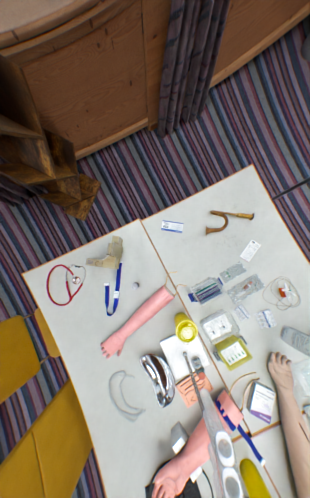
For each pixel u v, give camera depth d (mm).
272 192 1561
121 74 1116
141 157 1567
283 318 779
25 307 1499
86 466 1453
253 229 796
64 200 1268
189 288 781
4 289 1505
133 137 1574
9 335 896
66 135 1273
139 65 1126
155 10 996
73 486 810
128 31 996
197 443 676
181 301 779
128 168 1561
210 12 1006
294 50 1609
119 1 910
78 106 1149
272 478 753
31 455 712
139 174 1560
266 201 802
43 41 892
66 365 762
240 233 795
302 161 1574
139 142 1573
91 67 1029
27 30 854
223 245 792
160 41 1094
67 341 767
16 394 1470
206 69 1211
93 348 766
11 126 807
